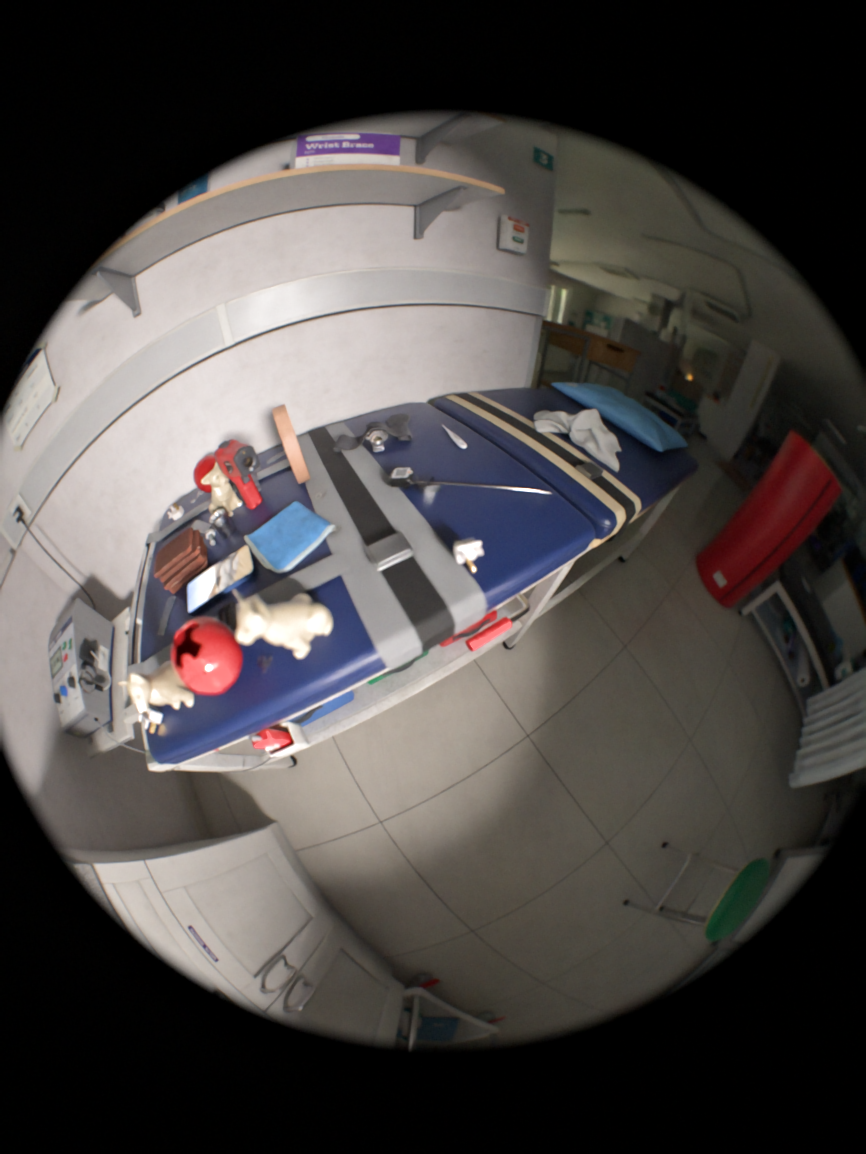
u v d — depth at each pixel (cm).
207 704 24.2
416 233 28.2
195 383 35.1
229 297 23.6
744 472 265.9
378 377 64.7
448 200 15.9
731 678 86.0
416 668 72.5
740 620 105.1
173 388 31.5
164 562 29.9
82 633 23.7
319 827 61.1
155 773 43.3
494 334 67.4
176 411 36.4
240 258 16.2
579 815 64.3
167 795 42.0
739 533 88.7
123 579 50.2
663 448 57.3
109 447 26.0
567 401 80.5
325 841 58.2
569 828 61.8
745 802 43.7
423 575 35.3
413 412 65.5
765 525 69.4
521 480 48.4
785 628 84.5
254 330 32.1
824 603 64.2
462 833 63.6
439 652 75.2
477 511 43.0
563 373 371.8
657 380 261.3
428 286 42.0
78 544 29.2
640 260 103.5
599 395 69.6
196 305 19.5
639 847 51.0
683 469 61.6
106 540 38.6
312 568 35.5
